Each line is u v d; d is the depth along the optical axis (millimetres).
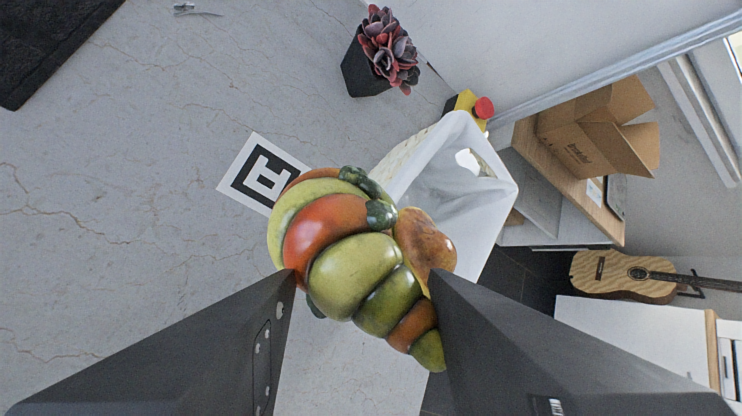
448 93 604
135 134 320
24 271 264
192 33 364
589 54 469
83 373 54
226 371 64
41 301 267
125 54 325
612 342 1601
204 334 69
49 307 269
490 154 414
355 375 414
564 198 1541
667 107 1081
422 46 564
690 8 380
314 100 440
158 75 339
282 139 406
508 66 529
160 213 322
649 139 1008
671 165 1299
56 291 273
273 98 407
